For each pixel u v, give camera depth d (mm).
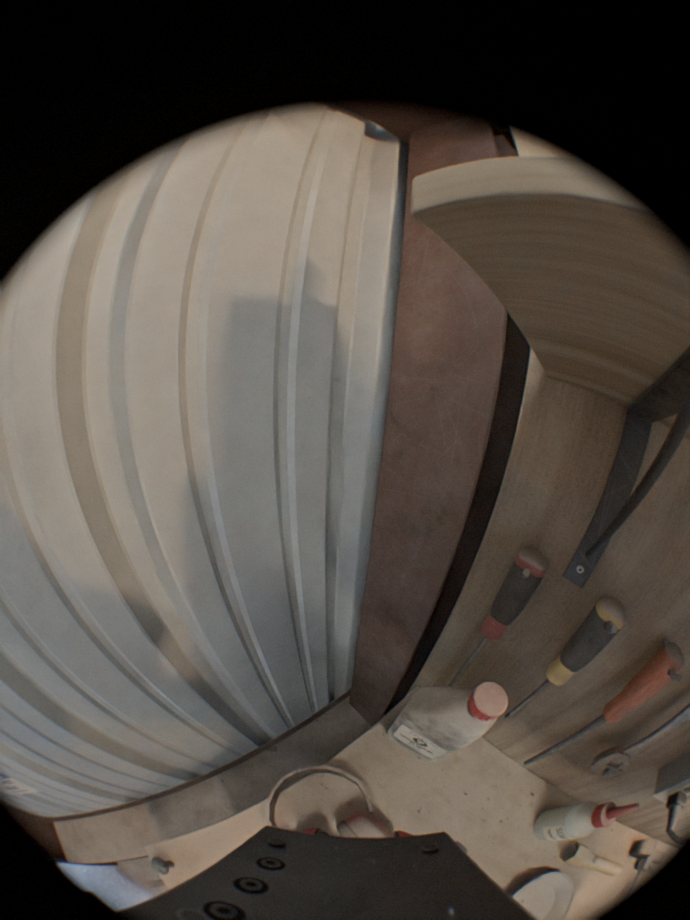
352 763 292
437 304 192
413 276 188
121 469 173
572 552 175
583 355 67
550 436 161
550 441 162
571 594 183
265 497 287
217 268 109
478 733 192
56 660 134
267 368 208
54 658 131
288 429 267
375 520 405
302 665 539
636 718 115
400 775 276
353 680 718
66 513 123
